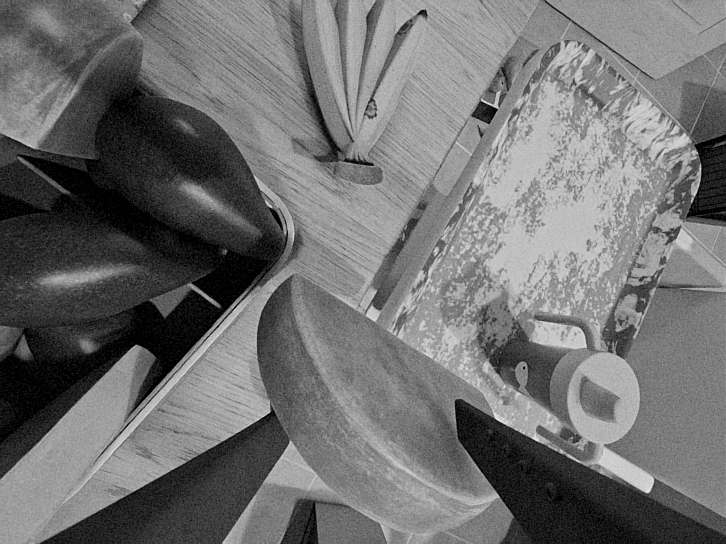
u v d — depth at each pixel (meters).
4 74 0.086
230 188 0.158
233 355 0.284
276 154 0.299
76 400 0.163
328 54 0.268
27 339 0.193
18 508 0.126
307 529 1.000
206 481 0.056
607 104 0.386
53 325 0.142
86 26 0.102
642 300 0.361
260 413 0.289
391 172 0.331
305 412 0.088
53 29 0.094
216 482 0.059
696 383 0.463
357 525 0.982
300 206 0.304
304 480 1.019
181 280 0.173
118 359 0.192
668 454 0.446
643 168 0.396
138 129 0.137
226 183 0.156
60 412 0.159
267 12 0.300
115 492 0.257
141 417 0.177
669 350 0.510
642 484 0.425
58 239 0.132
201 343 0.189
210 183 0.151
